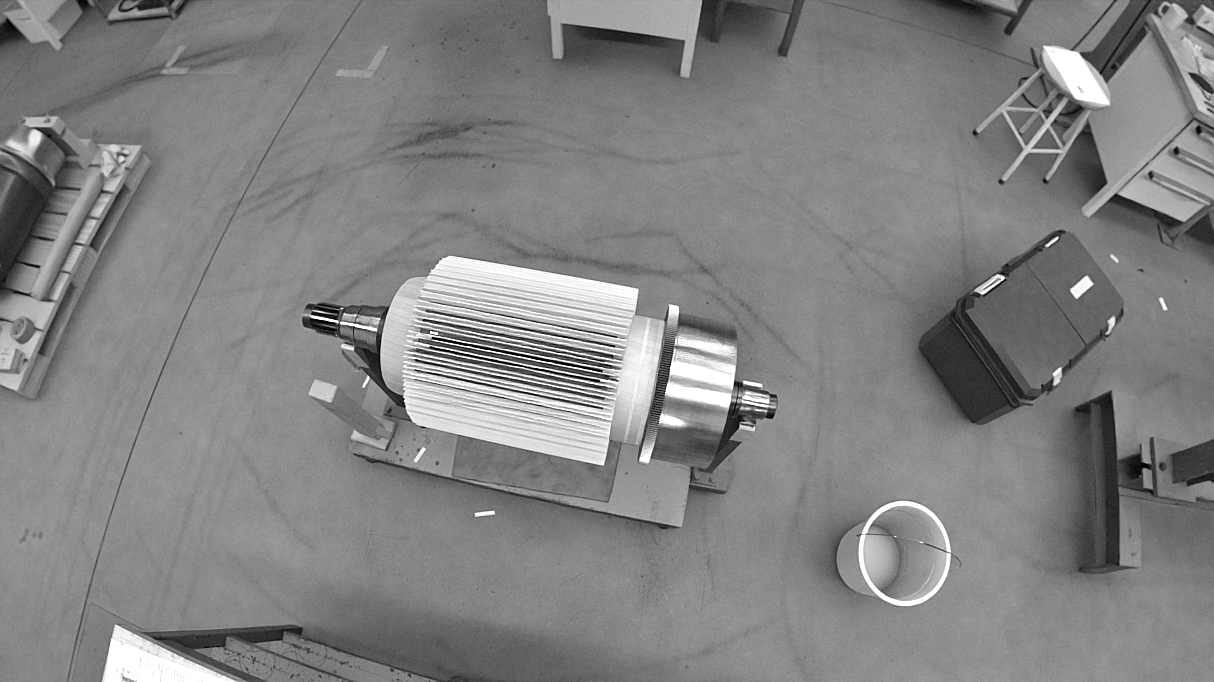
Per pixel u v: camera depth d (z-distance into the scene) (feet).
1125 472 5.155
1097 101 5.710
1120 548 4.862
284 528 5.825
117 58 8.823
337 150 7.622
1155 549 5.446
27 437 6.174
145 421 6.255
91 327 6.735
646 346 3.900
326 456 6.107
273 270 6.952
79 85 8.635
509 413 3.867
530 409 3.823
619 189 7.270
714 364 3.764
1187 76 4.925
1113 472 5.397
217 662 3.334
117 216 7.324
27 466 6.032
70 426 6.231
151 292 6.897
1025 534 5.635
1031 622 5.279
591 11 7.267
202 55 8.610
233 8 9.072
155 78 8.484
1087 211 7.106
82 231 6.821
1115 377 6.277
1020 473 5.888
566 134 7.611
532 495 5.609
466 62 8.178
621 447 5.766
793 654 5.324
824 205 7.179
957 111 7.867
